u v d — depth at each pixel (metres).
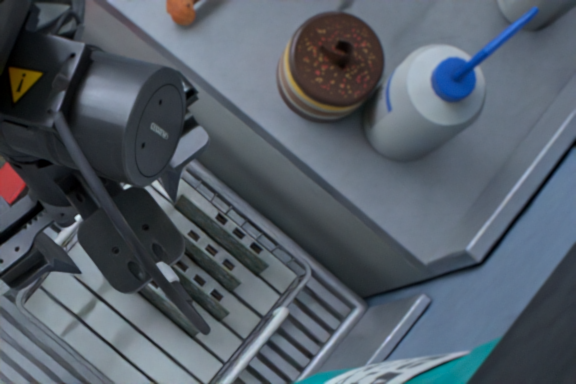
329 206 1.127
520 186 0.941
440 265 1.024
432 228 1.059
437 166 1.062
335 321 1.215
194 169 1.134
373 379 0.300
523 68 1.067
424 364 0.276
